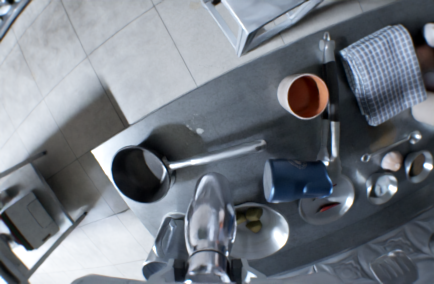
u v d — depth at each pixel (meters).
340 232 0.497
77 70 1.271
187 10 1.084
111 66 1.243
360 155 0.428
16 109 1.441
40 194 1.455
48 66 1.277
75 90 1.325
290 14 0.919
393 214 0.435
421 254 0.320
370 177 0.434
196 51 1.168
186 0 1.062
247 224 0.509
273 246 0.473
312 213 0.492
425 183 0.430
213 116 0.436
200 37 1.136
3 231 1.845
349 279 0.386
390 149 0.413
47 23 1.158
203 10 1.076
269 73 0.393
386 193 0.421
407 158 0.398
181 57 1.188
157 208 0.538
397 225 0.403
